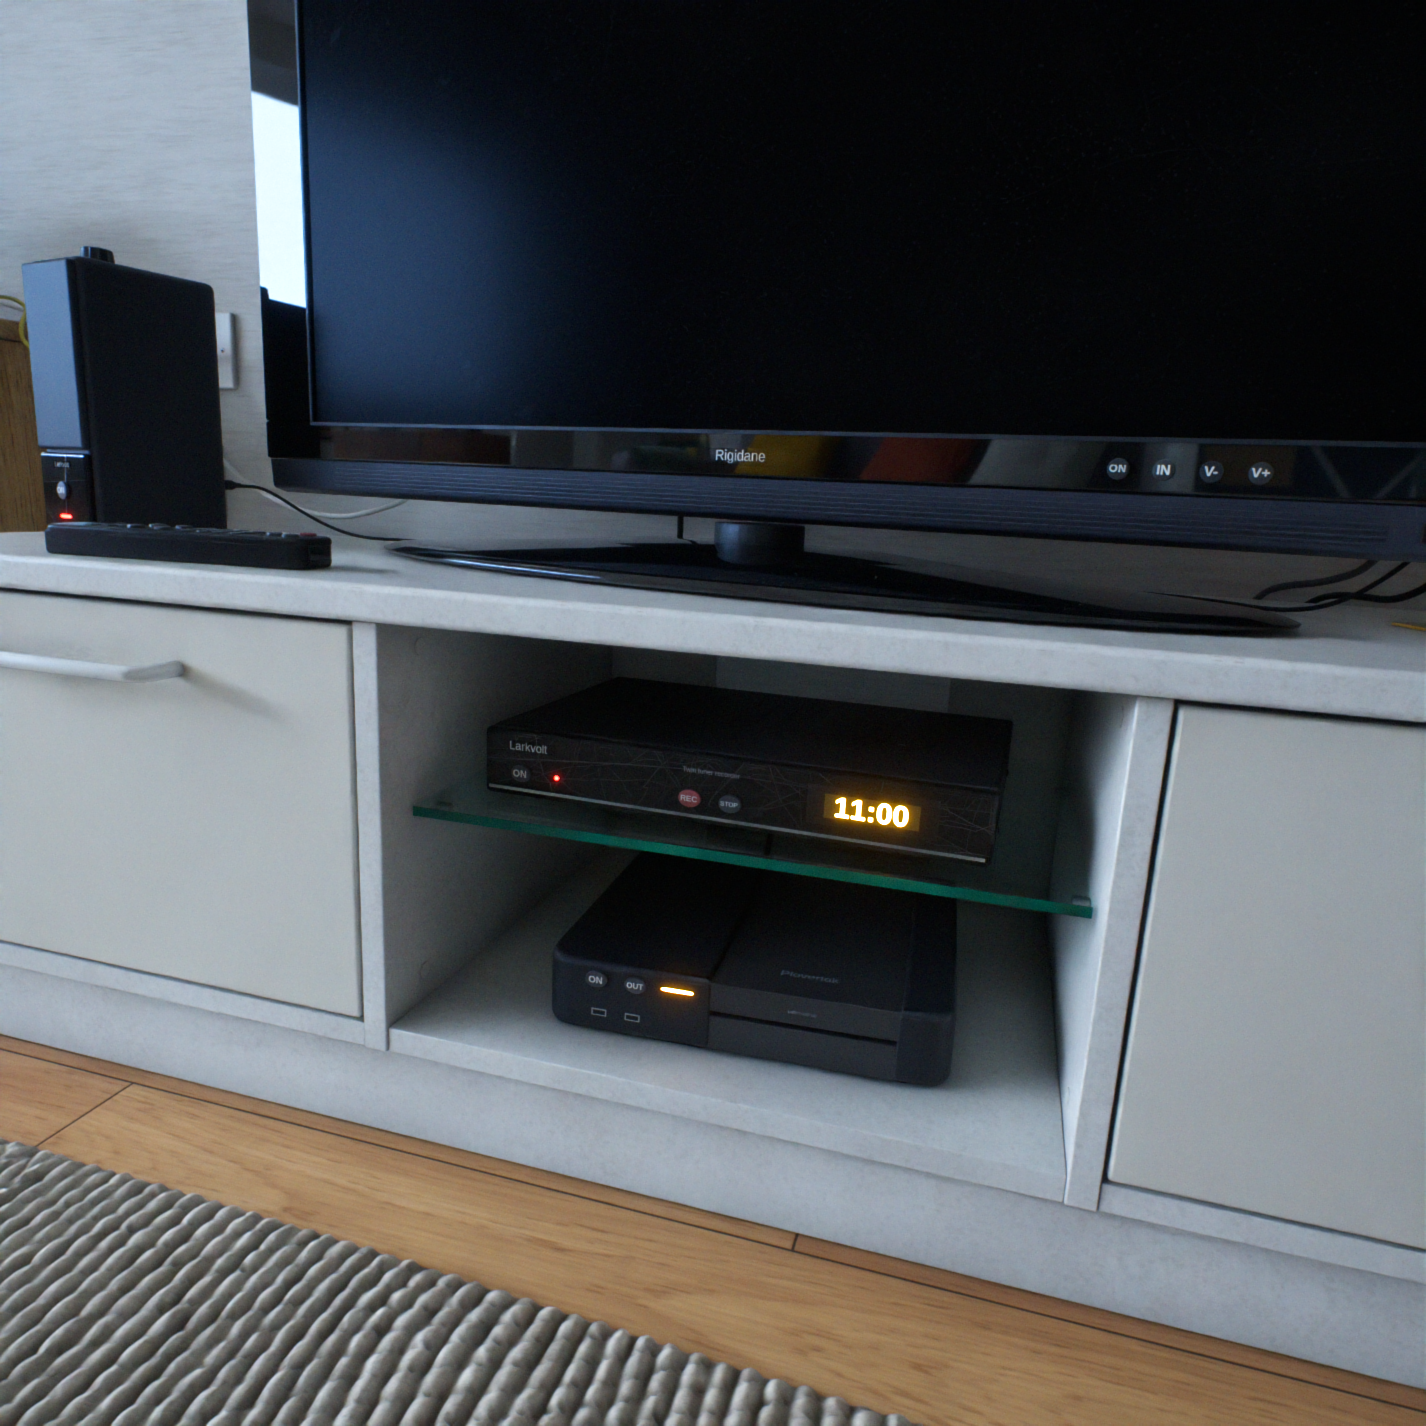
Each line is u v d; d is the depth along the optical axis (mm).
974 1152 588
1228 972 522
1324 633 608
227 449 1198
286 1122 730
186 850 707
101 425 846
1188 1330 581
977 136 598
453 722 730
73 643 699
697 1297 590
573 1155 681
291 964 700
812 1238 641
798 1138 615
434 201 786
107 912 740
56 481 868
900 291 634
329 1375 520
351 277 838
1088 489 601
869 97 622
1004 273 604
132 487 876
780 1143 633
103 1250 593
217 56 1102
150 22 1117
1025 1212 595
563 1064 656
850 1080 654
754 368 688
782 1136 618
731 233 679
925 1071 640
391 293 821
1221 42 535
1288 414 550
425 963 727
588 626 575
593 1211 655
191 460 918
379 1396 510
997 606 577
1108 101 564
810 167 647
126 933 739
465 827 764
